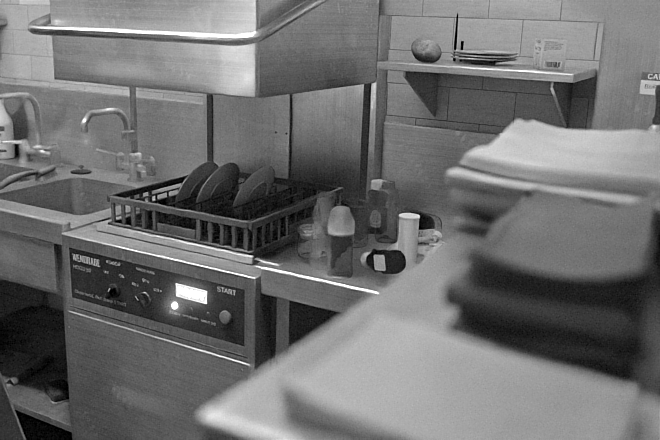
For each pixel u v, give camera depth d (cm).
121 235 206.4
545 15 200.7
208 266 184.1
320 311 210.4
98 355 209.9
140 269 194.9
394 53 224.1
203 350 190.2
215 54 169.4
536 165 85.2
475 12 209.6
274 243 197.2
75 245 205.3
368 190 229.7
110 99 280.0
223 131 251.9
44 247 215.3
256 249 190.3
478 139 214.0
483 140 213.3
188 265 186.5
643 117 172.5
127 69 183.1
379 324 51.4
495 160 85.3
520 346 52.0
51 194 267.5
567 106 198.5
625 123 174.6
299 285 173.0
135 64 181.5
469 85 214.9
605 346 50.8
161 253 192.8
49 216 222.1
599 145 102.1
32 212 225.8
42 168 267.0
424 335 50.0
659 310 61.1
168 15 173.5
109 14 182.2
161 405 201.7
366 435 40.6
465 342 49.2
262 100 241.6
